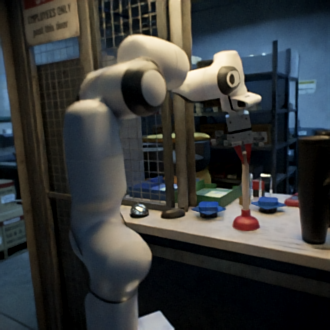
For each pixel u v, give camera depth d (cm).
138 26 611.7
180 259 125.2
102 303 62.2
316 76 464.6
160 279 133.2
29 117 175.4
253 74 273.0
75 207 62.4
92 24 142.1
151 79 59.1
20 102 177.4
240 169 306.8
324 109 466.2
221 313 120.0
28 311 241.1
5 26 169.7
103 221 65.9
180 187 135.7
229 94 95.2
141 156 181.8
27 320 230.3
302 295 102.4
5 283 284.0
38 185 181.4
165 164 133.8
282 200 147.9
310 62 465.7
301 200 98.4
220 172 324.3
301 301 102.9
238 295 114.8
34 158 179.2
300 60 472.3
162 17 123.0
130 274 56.1
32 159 180.3
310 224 97.4
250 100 97.1
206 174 260.9
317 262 91.3
